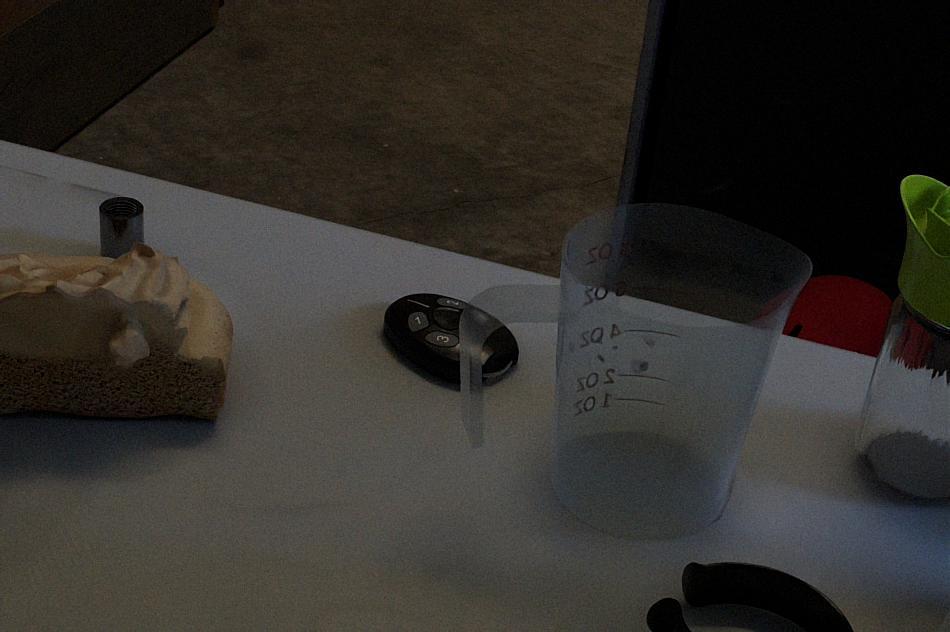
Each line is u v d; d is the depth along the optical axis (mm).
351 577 518
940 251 529
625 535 547
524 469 571
